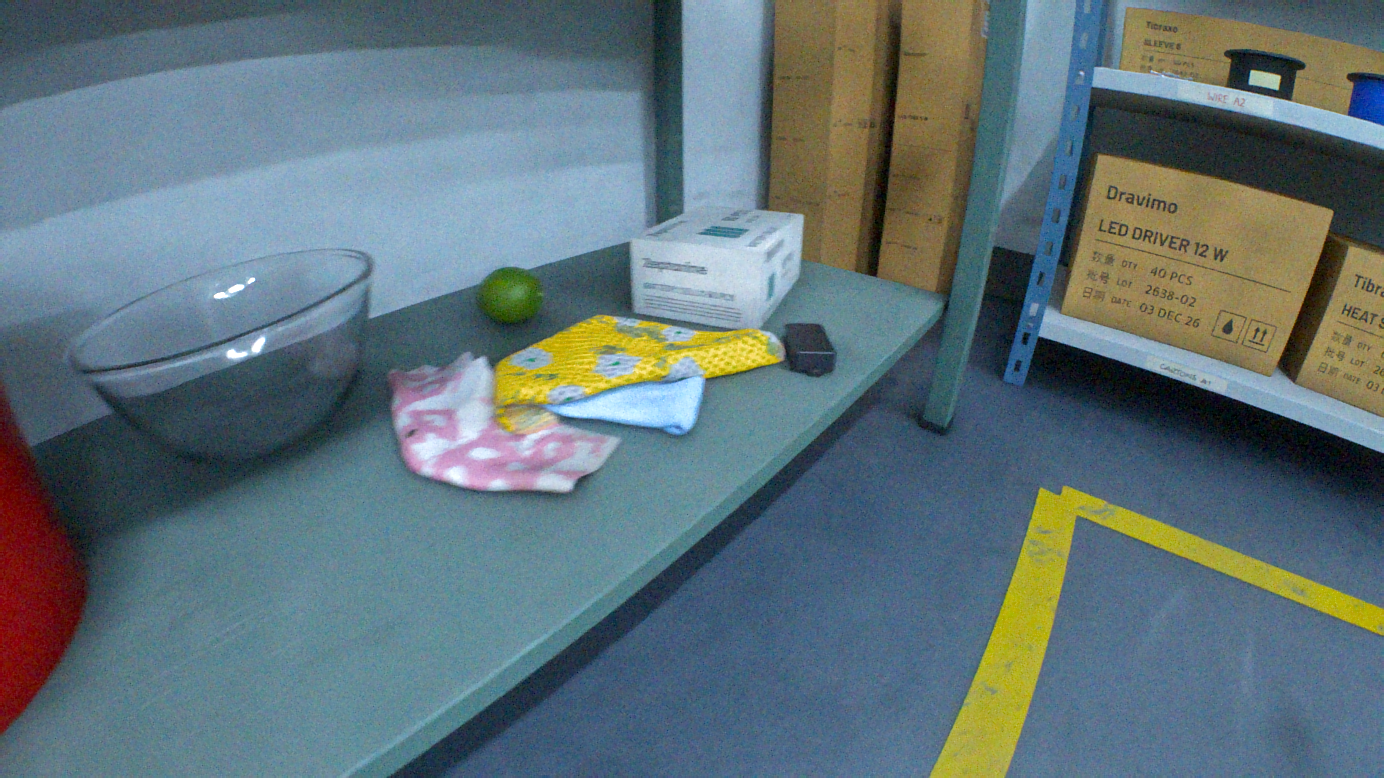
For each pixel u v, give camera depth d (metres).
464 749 0.309
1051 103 0.933
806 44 0.898
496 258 0.716
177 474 0.299
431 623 0.221
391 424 0.372
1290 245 0.479
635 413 0.369
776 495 0.567
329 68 0.466
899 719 0.330
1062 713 0.312
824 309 0.580
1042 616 0.396
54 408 0.337
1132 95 0.552
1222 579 0.392
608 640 0.403
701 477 0.325
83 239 0.331
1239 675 0.298
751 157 1.089
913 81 0.942
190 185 0.399
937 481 0.578
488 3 0.573
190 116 0.377
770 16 0.987
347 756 0.157
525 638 0.218
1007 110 0.476
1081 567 0.440
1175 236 0.588
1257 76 0.466
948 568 0.460
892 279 1.138
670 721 0.339
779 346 0.469
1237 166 0.718
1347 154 0.472
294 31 0.424
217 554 0.240
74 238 0.324
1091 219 0.663
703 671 0.378
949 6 0.832
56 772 0.110
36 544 0.160
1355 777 0.182
